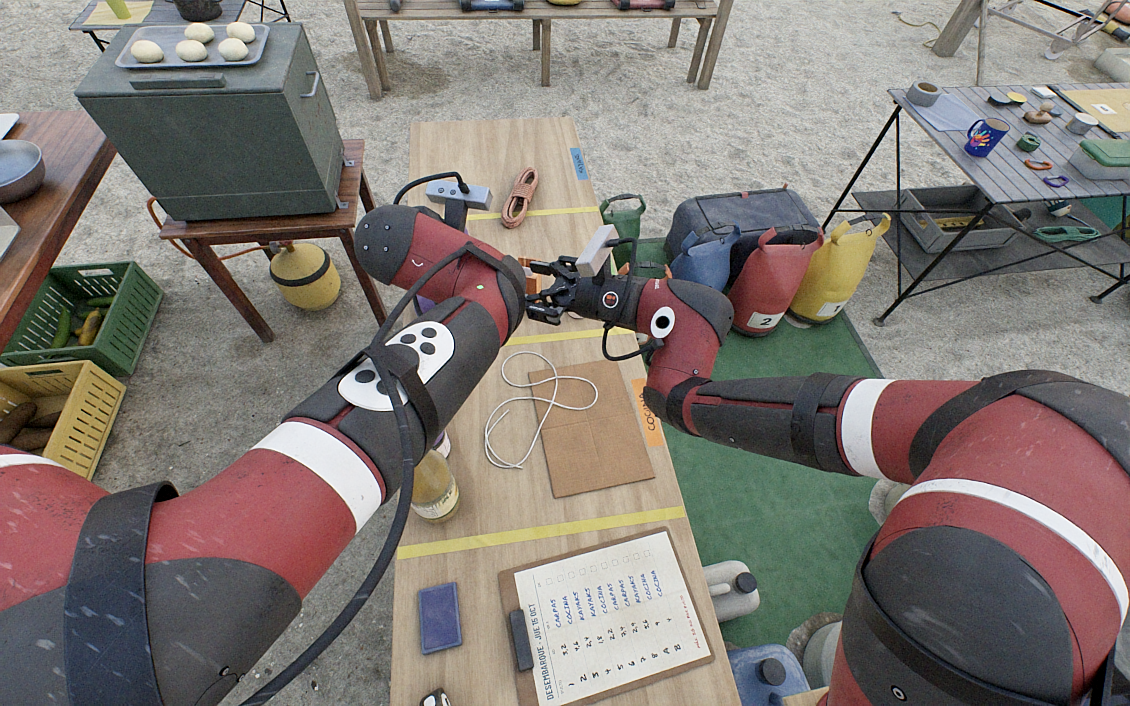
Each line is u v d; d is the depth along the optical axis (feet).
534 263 2.733
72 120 4.972
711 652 2.732
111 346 5.806
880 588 0.888
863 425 1.337
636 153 9.309
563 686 2.603
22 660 0.651
